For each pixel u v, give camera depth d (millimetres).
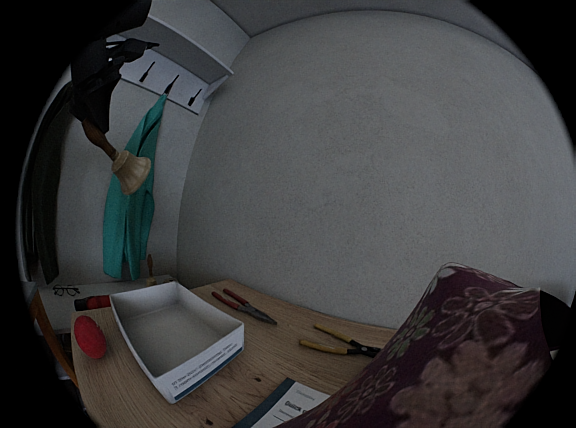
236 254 519
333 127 398
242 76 584
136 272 423
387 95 331
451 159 272
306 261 422
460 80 204
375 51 324
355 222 376
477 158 234
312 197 419
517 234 171
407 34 243
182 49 279
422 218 312
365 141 365
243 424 77
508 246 190
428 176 303
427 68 255
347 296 377
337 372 186
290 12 397
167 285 252
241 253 510
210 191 588
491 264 218
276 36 527
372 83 345
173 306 259
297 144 440
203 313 242
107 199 317
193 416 64
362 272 365
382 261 348
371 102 352
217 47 493
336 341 270
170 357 135
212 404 93
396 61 299
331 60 396
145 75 257
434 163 294
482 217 238
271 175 471
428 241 304
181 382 89
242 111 547
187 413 65
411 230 322
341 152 390
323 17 402
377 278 351
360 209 371
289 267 441
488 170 220
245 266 503
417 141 309
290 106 455
